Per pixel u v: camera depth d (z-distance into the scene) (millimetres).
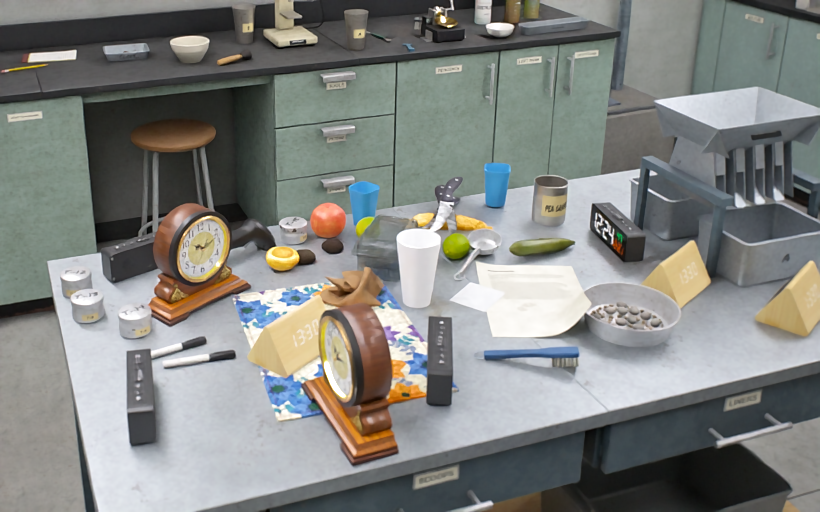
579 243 2199
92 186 4093
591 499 2317
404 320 1882
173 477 1465
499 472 1600
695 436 1730
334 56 3632
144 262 2081
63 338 1845
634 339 1776
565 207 2288
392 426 1575
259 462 1495
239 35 3820
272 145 3665
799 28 4274
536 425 1572
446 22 3858
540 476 1635
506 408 1617
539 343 1805
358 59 3606
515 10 4064
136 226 4235
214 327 1875
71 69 3511
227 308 1944
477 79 3822
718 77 4786
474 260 2127
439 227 2157
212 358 1758
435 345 1666
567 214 2350
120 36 3910
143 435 1529
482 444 1538
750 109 2182
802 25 4256
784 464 2765
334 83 3621
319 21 4171
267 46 3790
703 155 2047
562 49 3906
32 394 3140
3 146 3296
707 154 2035
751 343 1795
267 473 1471
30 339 3459
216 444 1538
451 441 1537
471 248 2146
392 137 3785
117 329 1873
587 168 4154
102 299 1904
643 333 1764
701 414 1716
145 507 1404
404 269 1906
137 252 2063
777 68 4421
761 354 1759
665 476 2380
